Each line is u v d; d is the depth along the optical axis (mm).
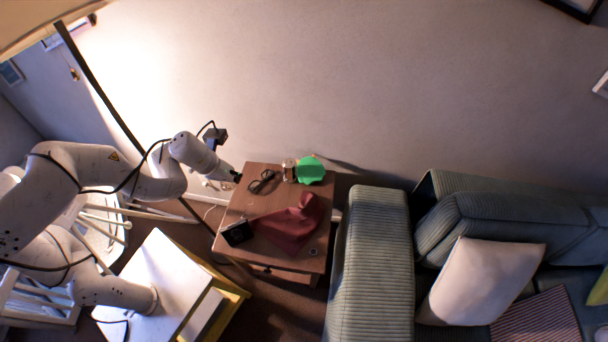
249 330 977
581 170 534
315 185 857
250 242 721
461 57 432
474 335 530
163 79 680
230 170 624
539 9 251
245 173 912
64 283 273
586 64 270
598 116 345
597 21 186
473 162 717
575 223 390
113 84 717
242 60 592
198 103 762
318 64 567
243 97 711
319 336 947
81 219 573
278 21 479
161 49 575
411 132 689
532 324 479
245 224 688
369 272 617
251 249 705
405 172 863
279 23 483
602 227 357
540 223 423
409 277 592
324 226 747
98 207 609
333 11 434
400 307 537
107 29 503
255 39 530
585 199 493
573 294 490
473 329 544
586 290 477
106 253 896
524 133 531
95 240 923
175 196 438
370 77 565
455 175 637
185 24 501
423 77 517
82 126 1030
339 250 844
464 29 372
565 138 468
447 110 577
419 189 807
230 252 699
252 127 825
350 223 749
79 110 897
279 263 672
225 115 795
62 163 203
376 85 581
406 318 515
